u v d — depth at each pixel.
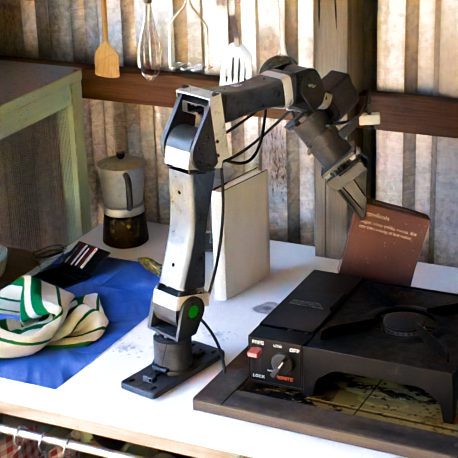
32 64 2.758
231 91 2.093
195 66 2.616
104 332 2.336
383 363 1.985
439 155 2.547
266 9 2.601
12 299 2.473
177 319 2.122
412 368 1.966
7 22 2.883
